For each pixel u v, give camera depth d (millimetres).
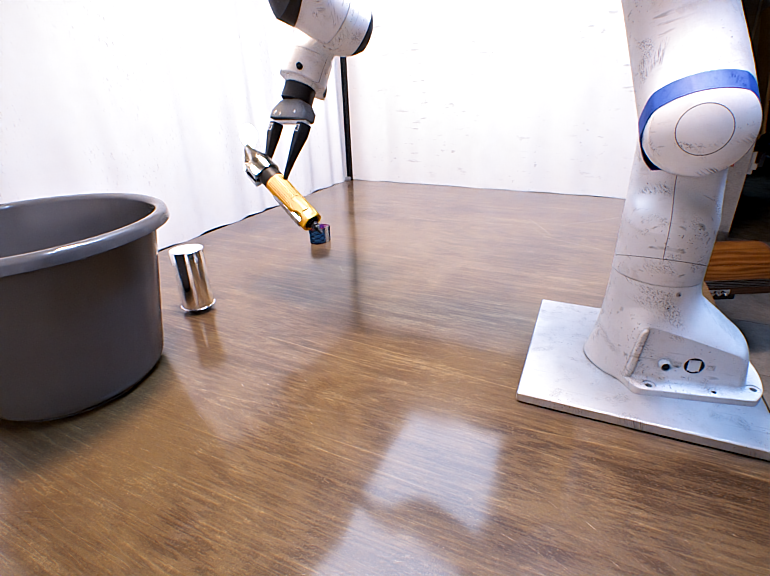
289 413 563
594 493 440
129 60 1015
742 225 4178
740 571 361
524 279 939
